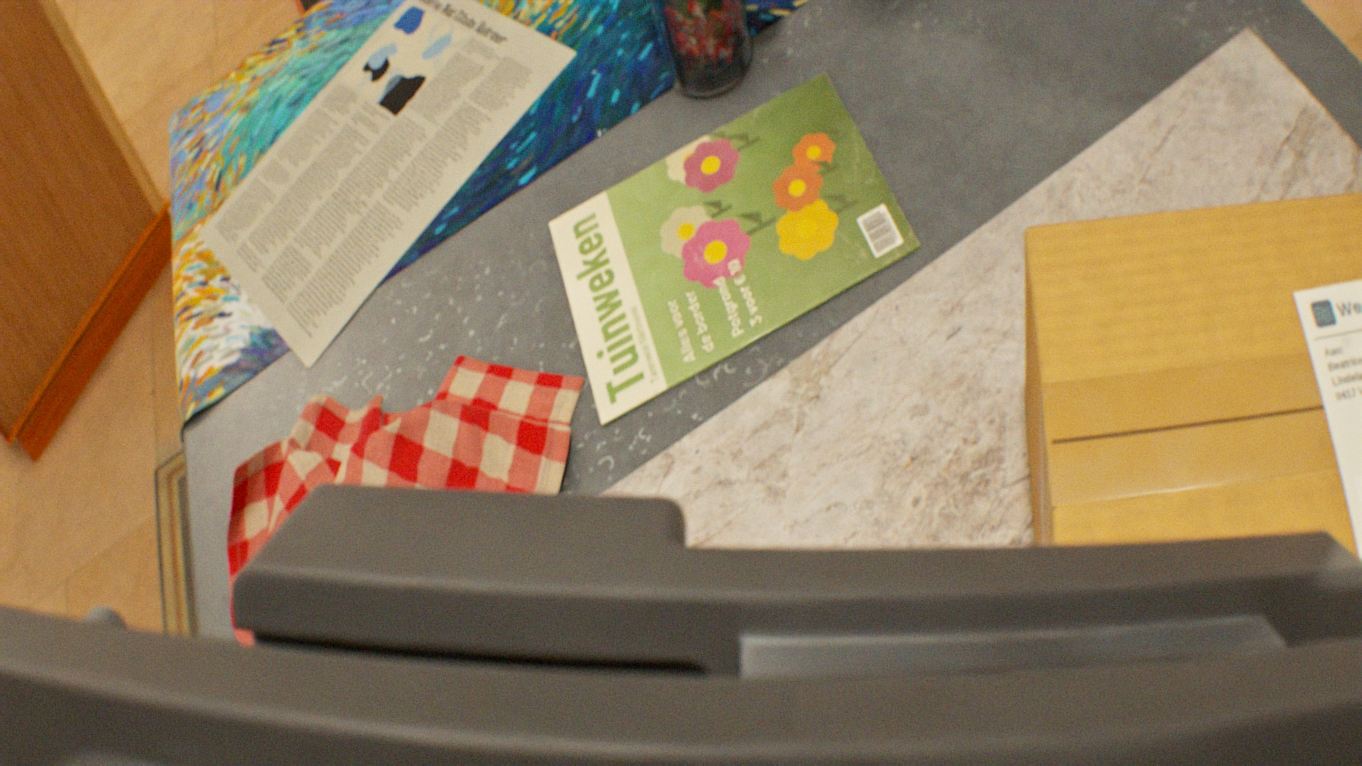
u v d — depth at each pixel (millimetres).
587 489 616
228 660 59
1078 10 682
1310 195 540
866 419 577
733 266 663
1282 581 65
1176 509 372
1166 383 399
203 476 728
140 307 2272
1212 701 51
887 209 646
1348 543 333
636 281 683
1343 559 65
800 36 756
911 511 540
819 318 624
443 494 85
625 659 70
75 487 2039
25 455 2160
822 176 677
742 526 570
